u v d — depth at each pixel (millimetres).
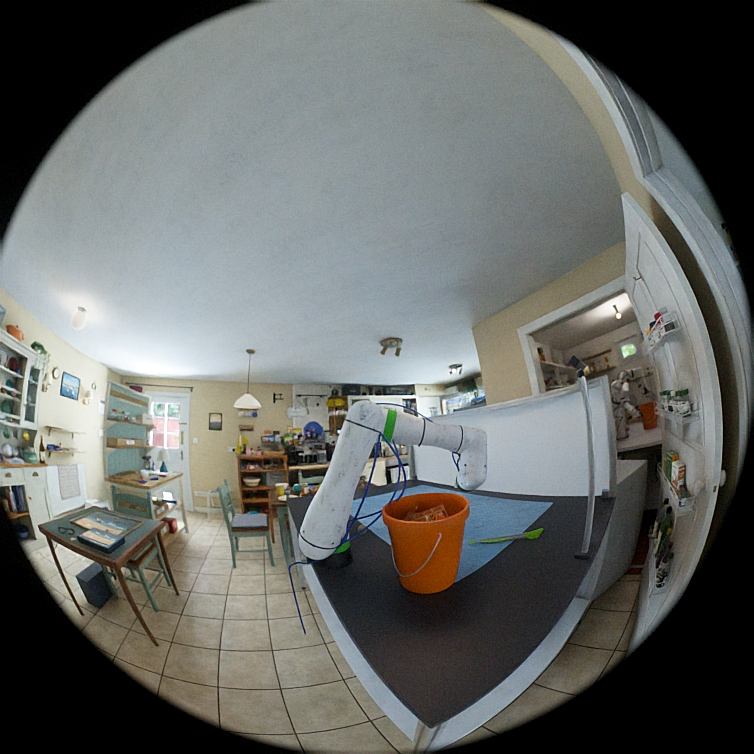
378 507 1292
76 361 1329
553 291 1321
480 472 666
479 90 271
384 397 4355
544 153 436
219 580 1134
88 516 480
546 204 693
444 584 427
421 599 403
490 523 798
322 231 957
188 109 218
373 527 980
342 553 642
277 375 3385
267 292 1380
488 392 1942
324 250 1087
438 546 447
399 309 1765
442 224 937
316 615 946
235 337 1961
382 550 734
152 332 1552
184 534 1771
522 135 397
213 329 1742
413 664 174
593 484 380
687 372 227
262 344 2196
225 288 1251
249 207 739
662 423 502
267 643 581
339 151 563
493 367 1903
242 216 775
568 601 189
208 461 3000
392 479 3586
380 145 547
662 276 267
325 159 591
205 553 1511
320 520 515
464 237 1013
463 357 3161
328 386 4277
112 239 543
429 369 3698
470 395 4686
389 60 212
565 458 839
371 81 294
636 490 563
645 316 567
